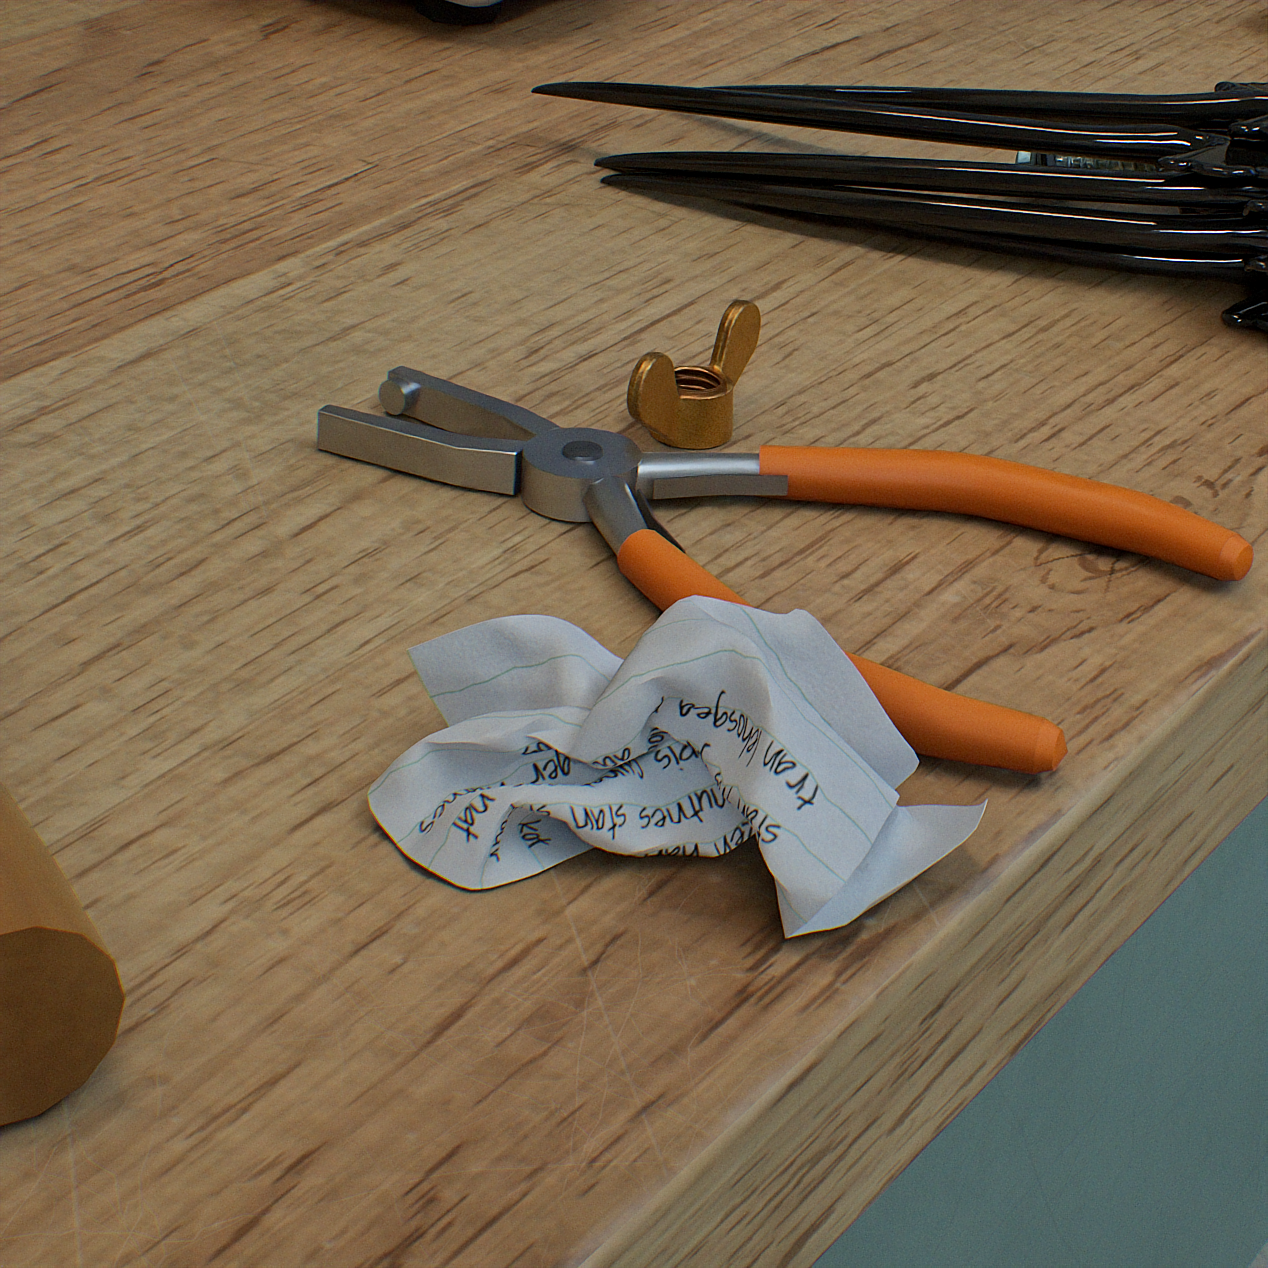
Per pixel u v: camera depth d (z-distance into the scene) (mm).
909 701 429
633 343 546
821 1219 387
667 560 459
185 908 385
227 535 470
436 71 659
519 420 498
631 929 390
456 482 490
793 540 486
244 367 523
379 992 374
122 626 444
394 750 422
